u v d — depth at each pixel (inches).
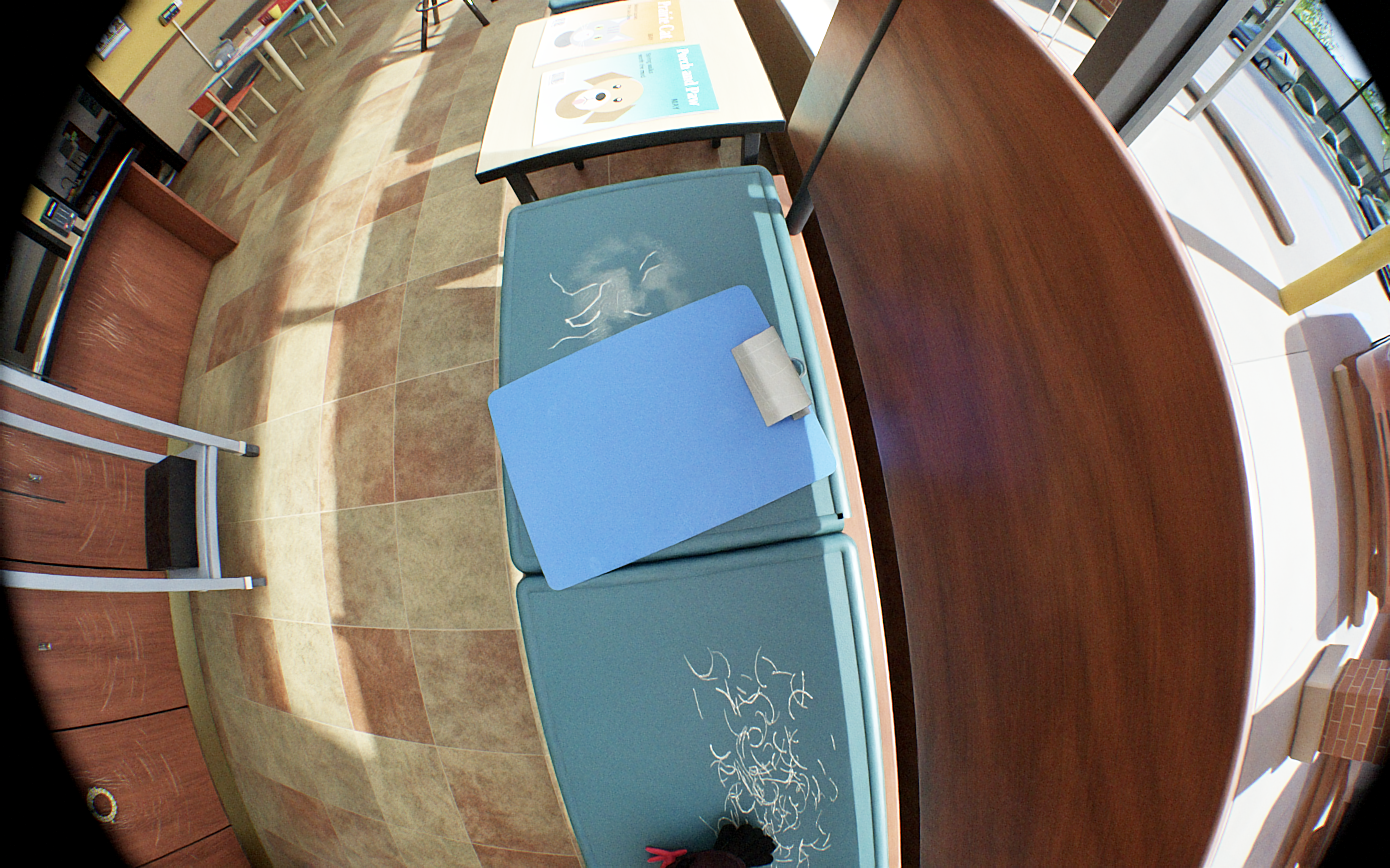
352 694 30.15
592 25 23.18
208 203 45.88
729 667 15.66
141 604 20.75
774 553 16.50
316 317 38.32
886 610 32.12
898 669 30.03
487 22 49.83
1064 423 7.50
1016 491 9.04
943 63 8.13
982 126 7.79
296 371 36.96
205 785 18.84
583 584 16.20
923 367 12.20
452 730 30.13
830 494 17.01
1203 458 4.42
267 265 40.48
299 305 38.77
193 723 22.43
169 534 20.48
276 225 42.08
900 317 12.94
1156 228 4.60
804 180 17.57
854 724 15.13
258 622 30.85
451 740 29.90
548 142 20.51
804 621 16.03
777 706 15.33
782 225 19.37
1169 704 4.46
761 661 15.71
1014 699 8.75
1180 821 3.17
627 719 15.16
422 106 45.51
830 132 14.50
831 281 34.45
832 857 13.68
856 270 15.05
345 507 34.04
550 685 15.38
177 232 30.54
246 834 20.70
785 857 13.73
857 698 15.37
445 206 40.84
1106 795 5.21
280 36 67.66
